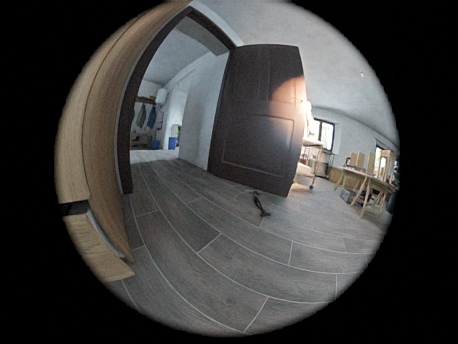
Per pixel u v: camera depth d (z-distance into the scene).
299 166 1.388
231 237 0.411
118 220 0.201
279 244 0.364
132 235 0.240
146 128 2.551
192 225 0.443
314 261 0.201
